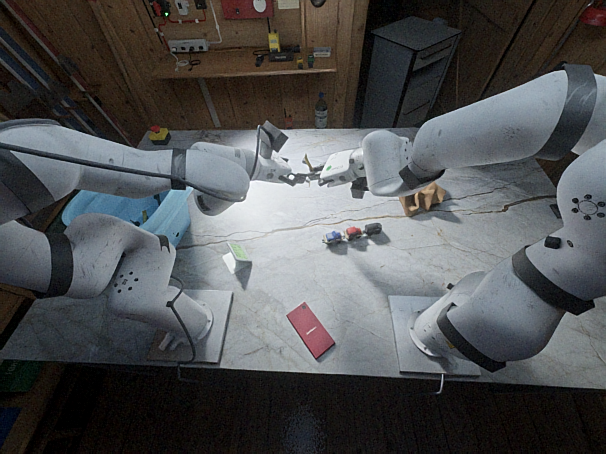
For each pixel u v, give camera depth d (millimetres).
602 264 251
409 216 944
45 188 296
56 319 782
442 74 1944
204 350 697
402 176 453
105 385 1375
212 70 1324
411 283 795
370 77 1999
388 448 1176
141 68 1546
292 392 1316
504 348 338
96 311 791
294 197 1024
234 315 763
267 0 1212
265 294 796
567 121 271
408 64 1692
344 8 1294
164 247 550
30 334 760
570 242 273
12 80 1220
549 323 317
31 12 1334
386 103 1999
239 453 1190
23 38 1424
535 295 329
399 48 1688
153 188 412
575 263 280
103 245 449
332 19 1331
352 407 1269
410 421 1228
